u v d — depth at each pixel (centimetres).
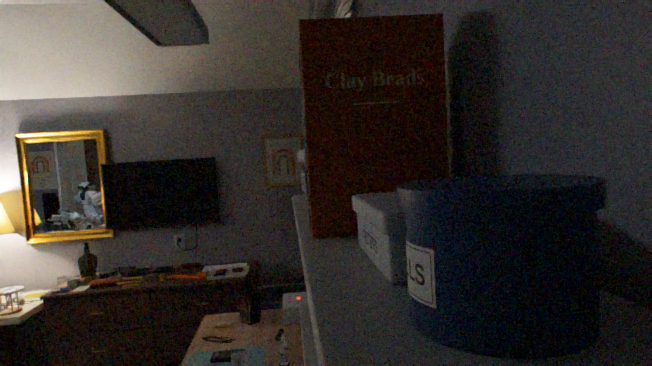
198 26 175.9
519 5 39.4
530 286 20.2
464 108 52.2
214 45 293.8
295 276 332.8
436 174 52.4
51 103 311.9
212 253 327.0
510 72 41.5
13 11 267.1
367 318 26.4
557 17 34.2
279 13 282.1
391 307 28.0
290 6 279.5
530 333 20.4
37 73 297.2
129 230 321.5
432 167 52.3
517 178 25.2
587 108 31.5
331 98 50.8
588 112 31.4
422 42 51.2
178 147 320.2
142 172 312.7
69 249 319.2
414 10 68.6
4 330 308.4
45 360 323.1
